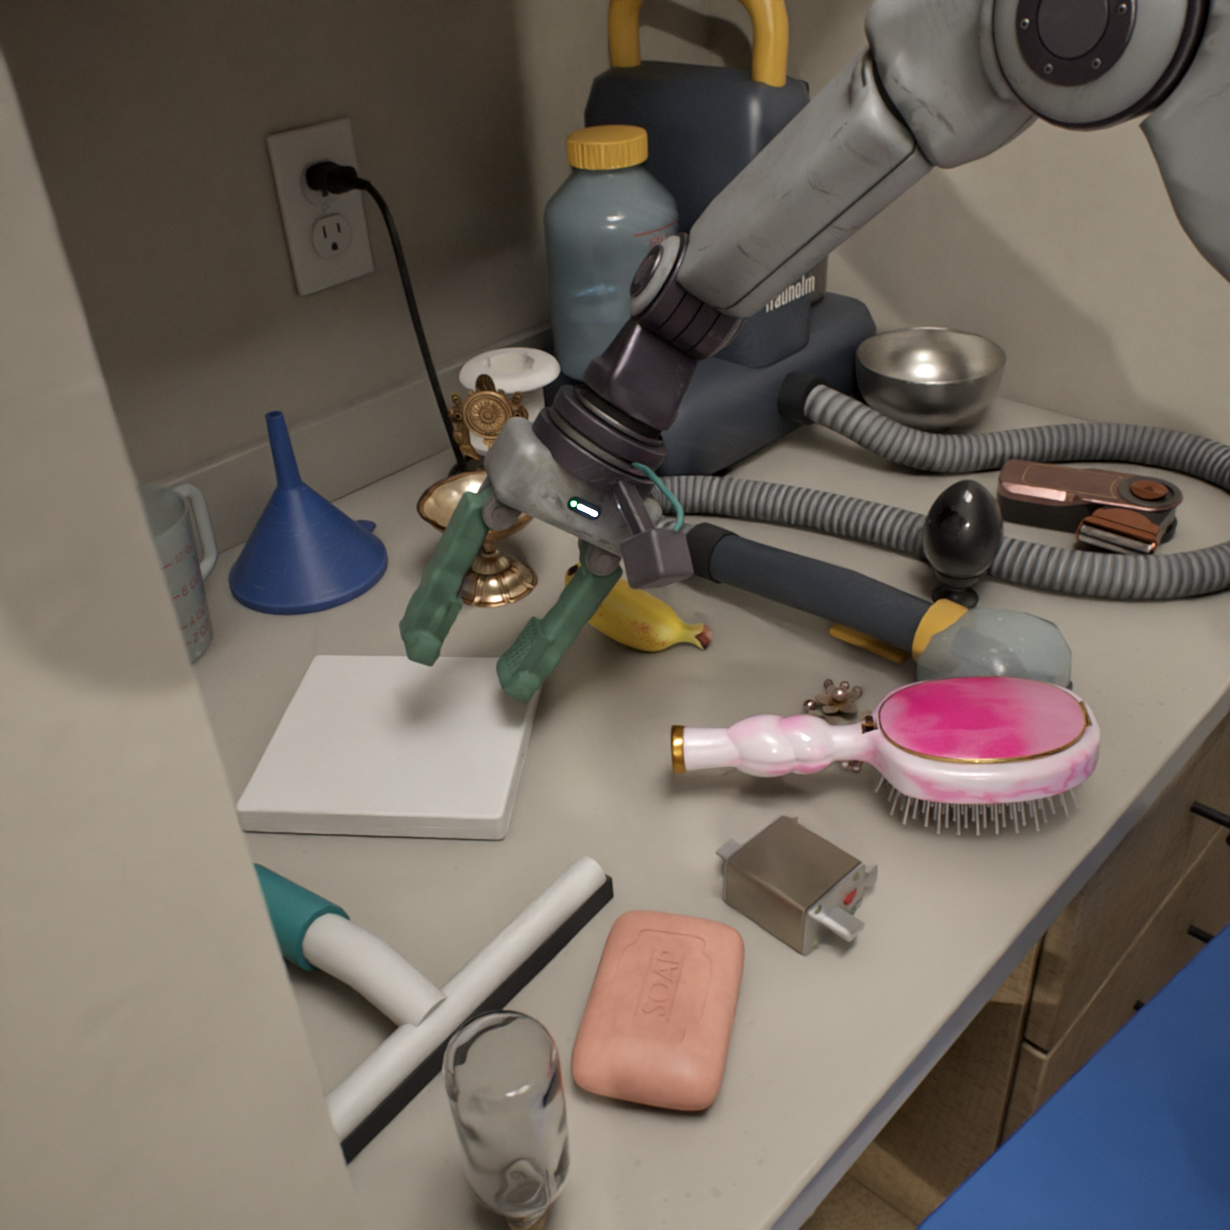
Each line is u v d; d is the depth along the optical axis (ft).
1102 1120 2.002
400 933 1.907
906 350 3.405
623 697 2.382
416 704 2.310
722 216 1.726
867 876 1.868
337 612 2.711
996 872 1.935
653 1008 1.645
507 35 3.100
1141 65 1.151
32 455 0.287
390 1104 1.614
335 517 2.775
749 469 3.169
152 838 0.352
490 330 3.414
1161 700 2.269
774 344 3.082
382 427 3.192
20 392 0.280
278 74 2.694
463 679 2.368
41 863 0.328
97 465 0.300
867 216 1.537
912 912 1.876
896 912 1.879
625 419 1.910
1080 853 1.959
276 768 2.177
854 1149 1.619
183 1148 0.408
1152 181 2.907
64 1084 0.361
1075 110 1.219
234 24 2.583
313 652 2.583
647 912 1.806
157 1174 0.403
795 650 2.478
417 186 3.065
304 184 2.806
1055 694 1.979
